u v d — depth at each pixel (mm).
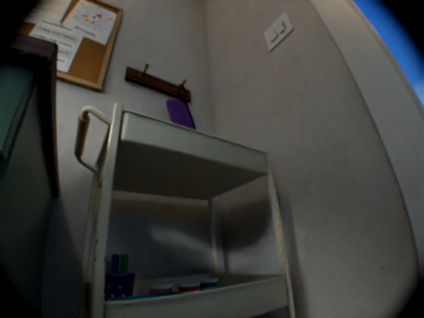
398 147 396
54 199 584
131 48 959
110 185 342
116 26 930
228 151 529
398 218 391
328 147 554
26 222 259
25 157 210
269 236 669
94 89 774
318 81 609
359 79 485
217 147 512
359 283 428
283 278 481
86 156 681
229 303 382
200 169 531
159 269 685
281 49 760
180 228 781
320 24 625
